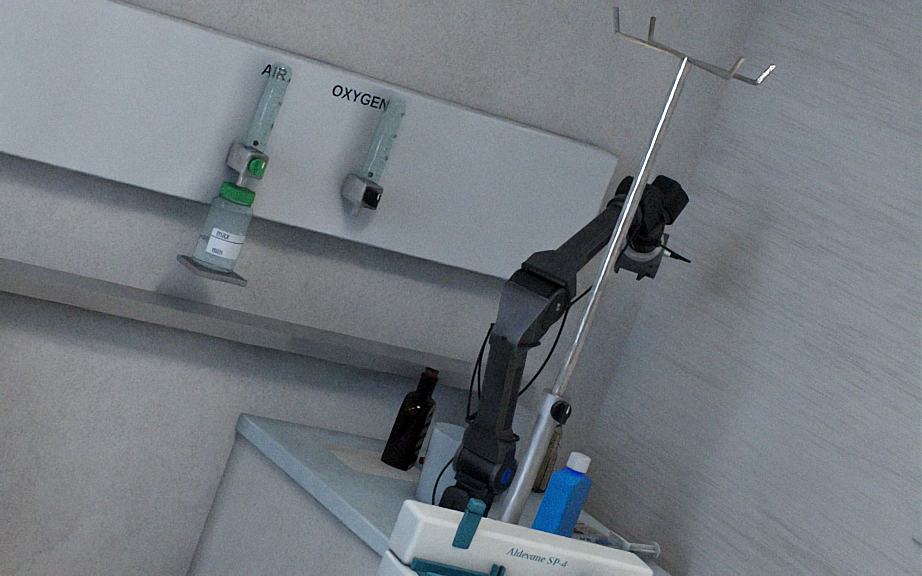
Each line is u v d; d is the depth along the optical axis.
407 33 3.844
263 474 3.852
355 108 3.758
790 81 4.113
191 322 3.716
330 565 3.652
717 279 4.163
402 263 3.997
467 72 3.932
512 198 3.983
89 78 3.496
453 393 4.150
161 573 3.955
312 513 3.718
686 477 4.129
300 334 3.851
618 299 4.276
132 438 3.834
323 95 3.718
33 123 3.474
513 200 3.986
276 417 3.969
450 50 3.900
